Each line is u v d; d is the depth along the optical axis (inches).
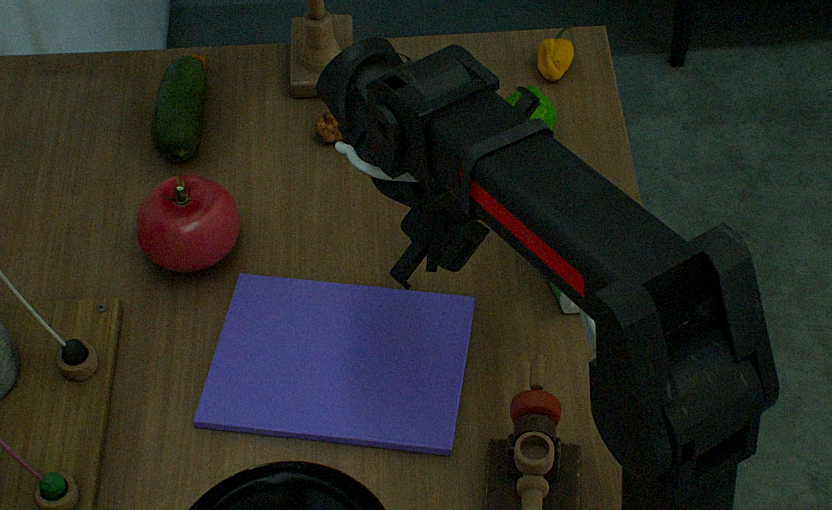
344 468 45.98
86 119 57.39
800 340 91.06
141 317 50.45
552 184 29.83
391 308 49.85
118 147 56.27
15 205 54.29
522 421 42.70
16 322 49.55
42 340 48.99
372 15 114.10
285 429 46.56
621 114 56.76
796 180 100.49
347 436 46.30
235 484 42.50
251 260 52.11
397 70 33.55
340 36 59.10
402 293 50.30
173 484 45.78
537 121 31.34
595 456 46.02
